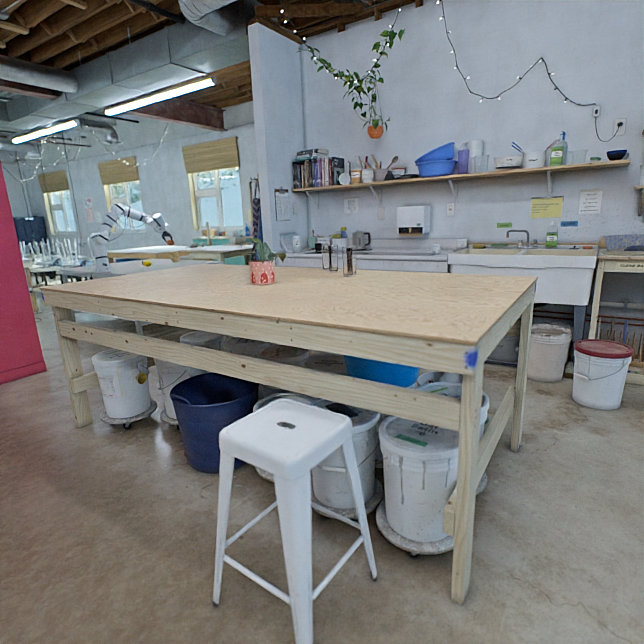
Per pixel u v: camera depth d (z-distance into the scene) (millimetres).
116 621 1354
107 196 11453
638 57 2995
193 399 2352
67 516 1855
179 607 1394
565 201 3438
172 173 9751
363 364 1870
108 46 5227
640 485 1901
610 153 3001
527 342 2044
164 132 9667
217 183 9206
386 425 1596
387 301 1633
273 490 1974
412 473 1439
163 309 1814
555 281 3057
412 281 2083
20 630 1337
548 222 3539
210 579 1498
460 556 1319
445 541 1510
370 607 1366
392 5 3842
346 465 1299
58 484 2089
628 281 3330
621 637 1238
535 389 2951
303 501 1126
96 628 1333
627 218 3241
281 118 4285
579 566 1488
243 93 7571
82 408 2665
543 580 1438
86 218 12202
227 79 6680
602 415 2547
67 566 1582
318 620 1329
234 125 8419
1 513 1893
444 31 3637
